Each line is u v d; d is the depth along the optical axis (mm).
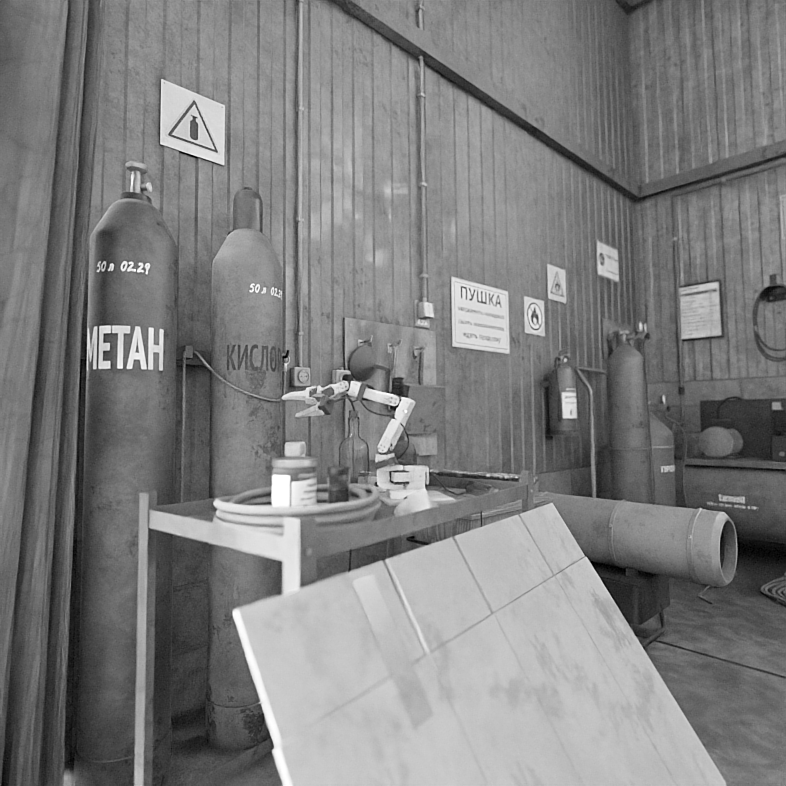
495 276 2994
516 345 3106
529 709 882
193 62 1827
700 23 4094
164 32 1759
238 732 1502
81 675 1312
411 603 848
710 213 3997
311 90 2160
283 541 760
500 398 2954
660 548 2034
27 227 1151
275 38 2063
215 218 1853
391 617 801
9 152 1140
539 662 973
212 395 1605
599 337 3851
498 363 2964
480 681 846
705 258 4018
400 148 2515
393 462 1274
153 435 1370
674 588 2858
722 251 3937
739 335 3838
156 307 1392
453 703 782
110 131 1630
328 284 2178
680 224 4154
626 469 3113
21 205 1146
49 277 1231
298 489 989
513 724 837
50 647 1262
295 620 691
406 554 910
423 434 2489
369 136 2381
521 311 3147
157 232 1409
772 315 3691
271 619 669
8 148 1139
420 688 758
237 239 1626
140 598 1004
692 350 4062
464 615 916
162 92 1735
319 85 2190
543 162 3431
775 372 3667
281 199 2043
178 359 1623
